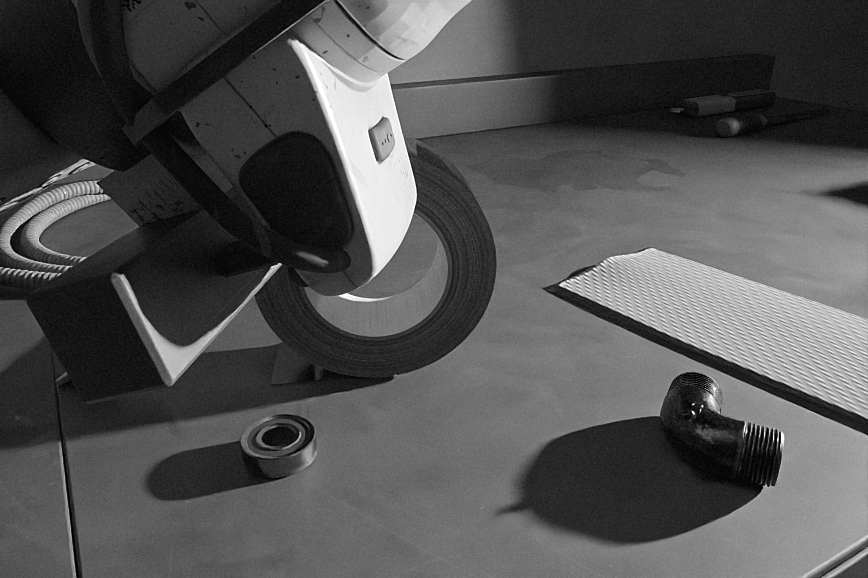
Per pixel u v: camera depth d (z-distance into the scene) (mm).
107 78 148
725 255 557
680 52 1175
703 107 1061
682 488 306
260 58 148
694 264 536
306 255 165
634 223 627
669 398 332
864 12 1385
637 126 1016
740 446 298
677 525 286
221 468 319
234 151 162
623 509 295
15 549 274
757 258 551
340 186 165
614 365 402
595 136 955
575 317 457
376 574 263
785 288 499
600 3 1055
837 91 1435
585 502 298
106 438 339
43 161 177
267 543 277
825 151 875
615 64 1113
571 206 672
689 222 629
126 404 366
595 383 384
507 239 590
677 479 312
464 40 963
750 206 672
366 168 175
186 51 149
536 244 579
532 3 996
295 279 189
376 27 154
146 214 196
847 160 834
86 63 163
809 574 263
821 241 585
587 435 341
